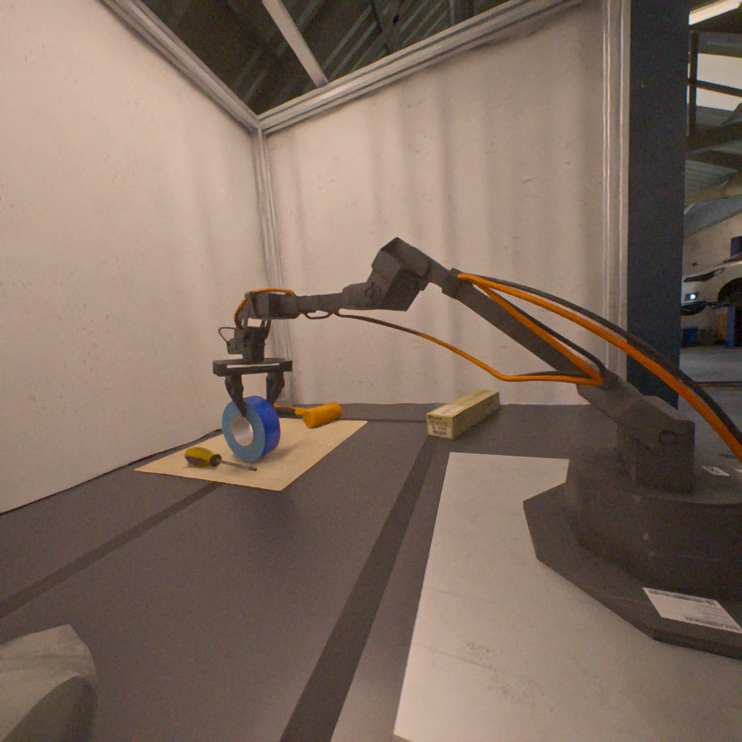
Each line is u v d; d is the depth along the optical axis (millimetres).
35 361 509
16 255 495
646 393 1154
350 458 569
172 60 757
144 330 679
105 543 366
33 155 525
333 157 985
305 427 807
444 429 635
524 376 263
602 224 736
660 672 177
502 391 883
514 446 560
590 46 715
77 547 363
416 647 203
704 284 5976
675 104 1019
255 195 1054
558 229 788
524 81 772
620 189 691
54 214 549
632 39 1038
